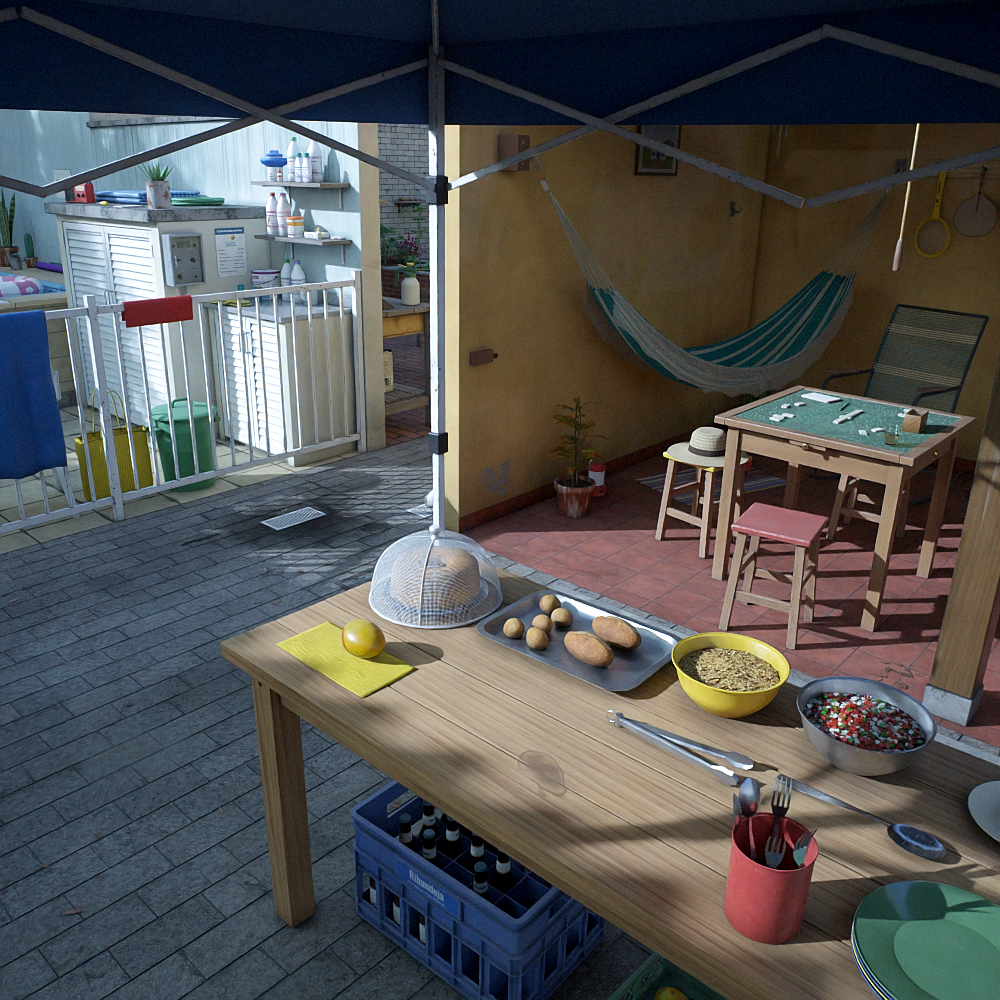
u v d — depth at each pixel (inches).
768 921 45.07
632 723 62.76
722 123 69.44
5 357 151.68
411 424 245.12
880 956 43.41
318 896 86.11
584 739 62.30
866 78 61.49
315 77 77.87
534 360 176.88
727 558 154.42
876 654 131.66
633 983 72.77
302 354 202.68
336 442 213.49
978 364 206.09
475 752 60.68
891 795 56.94
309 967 78.27
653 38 71.26
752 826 47.89
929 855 51.48
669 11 67.85
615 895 48.79
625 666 71.46
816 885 49.58
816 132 217.71
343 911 84.37
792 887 44.27
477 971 77.82
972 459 212.23
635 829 53.76
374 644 70.37
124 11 64.33
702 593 150.04
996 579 107.35
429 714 64.82
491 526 176.51
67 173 294.96
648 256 197.90
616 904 48.89
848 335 225.17
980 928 45.31
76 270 239.99
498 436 174.36
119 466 183.98
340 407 214.86
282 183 203.62
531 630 73.83
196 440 188.42
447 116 88.51
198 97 70.22
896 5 58.64
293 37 75.09
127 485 186.32
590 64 75.80
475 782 57.69
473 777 58.17
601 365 194.66
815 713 61.03
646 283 199.95
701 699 63.90
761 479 205.74
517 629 74.61
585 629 77.13
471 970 77.66
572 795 56.64
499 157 155.06
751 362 205.64
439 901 74.05
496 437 173.98
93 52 63.55
